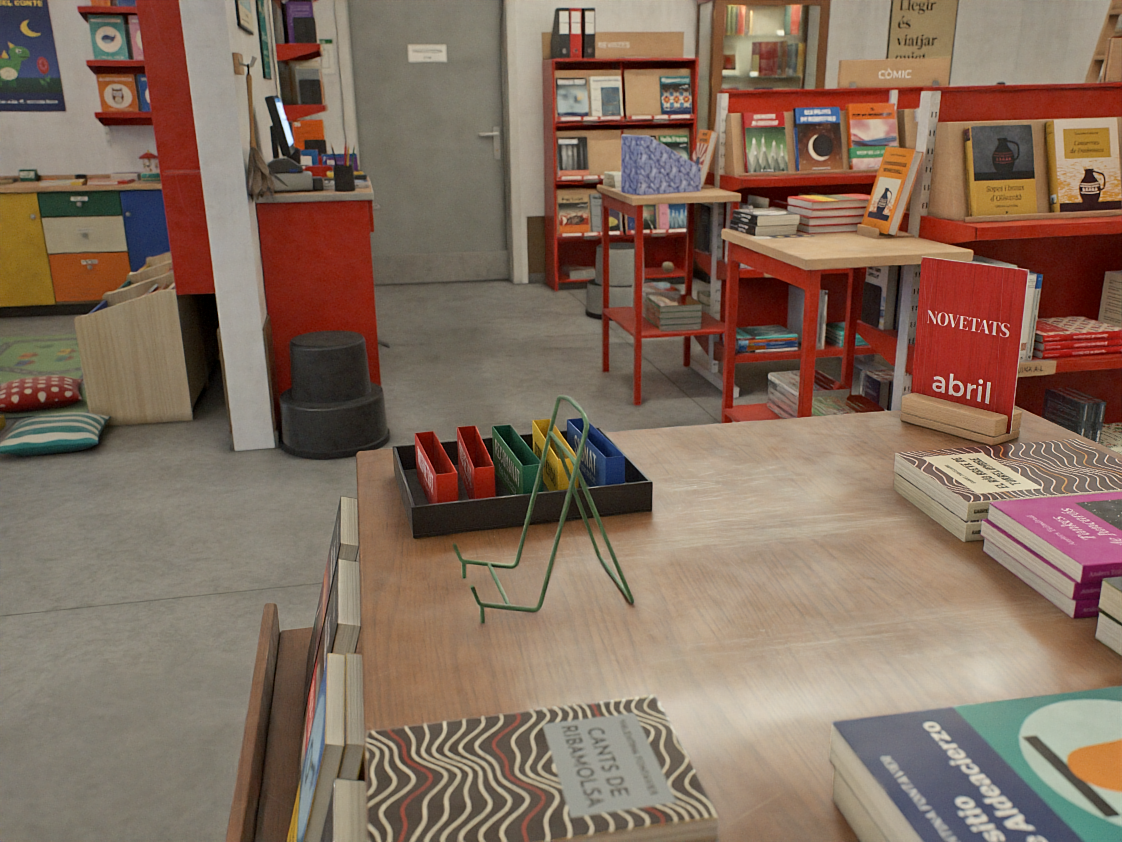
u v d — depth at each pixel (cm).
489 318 634.4
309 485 365.8
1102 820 56.5
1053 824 56.2
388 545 104.4
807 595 93.0
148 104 653.2
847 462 126.0
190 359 448.2
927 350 138.8
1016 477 109.4
